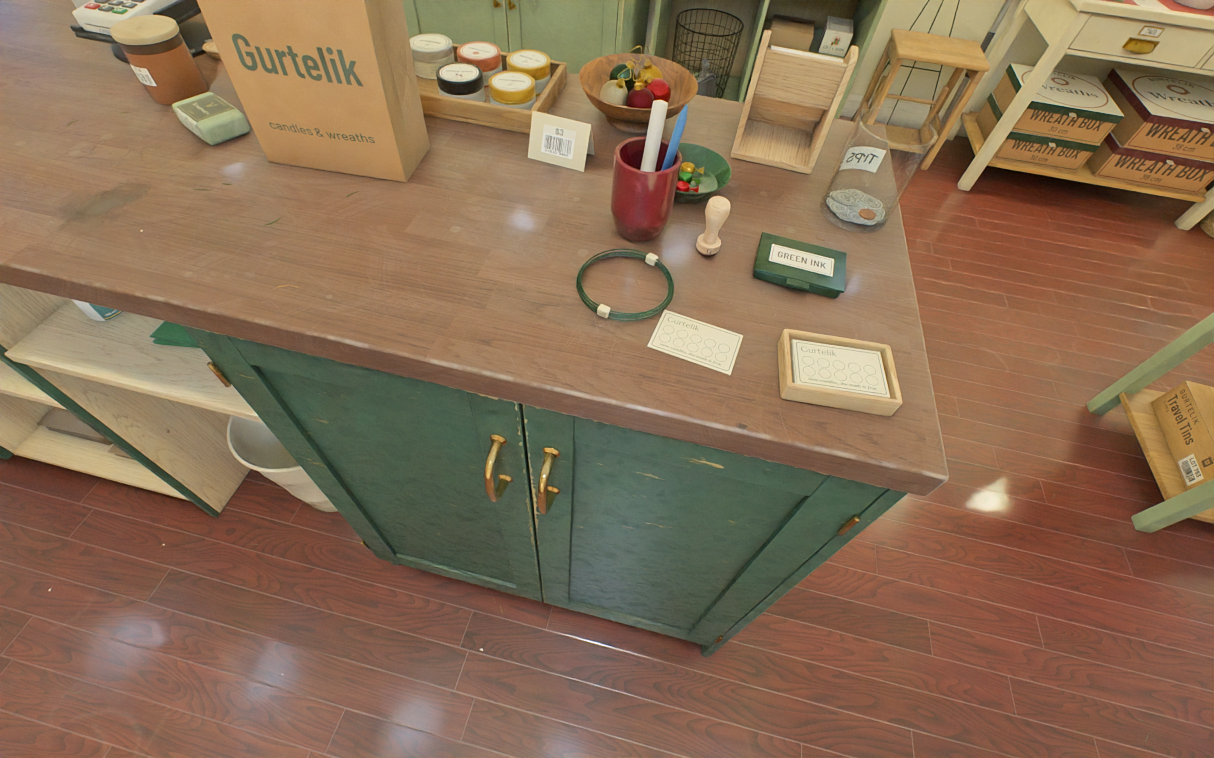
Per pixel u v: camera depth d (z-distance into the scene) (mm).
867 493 520
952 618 1279
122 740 1046
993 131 2227
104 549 1260
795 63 641
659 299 571
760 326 556
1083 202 2408
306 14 529
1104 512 1474
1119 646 1263
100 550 1258
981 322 1900
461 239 610
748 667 1189
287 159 669
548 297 563
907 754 1109
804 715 1140
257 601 1211
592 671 1167
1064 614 1301
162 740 1050
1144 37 1867
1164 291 2064
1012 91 2266
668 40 2668
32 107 721
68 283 546
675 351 527
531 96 751
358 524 1013
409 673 1144
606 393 493
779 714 1139
